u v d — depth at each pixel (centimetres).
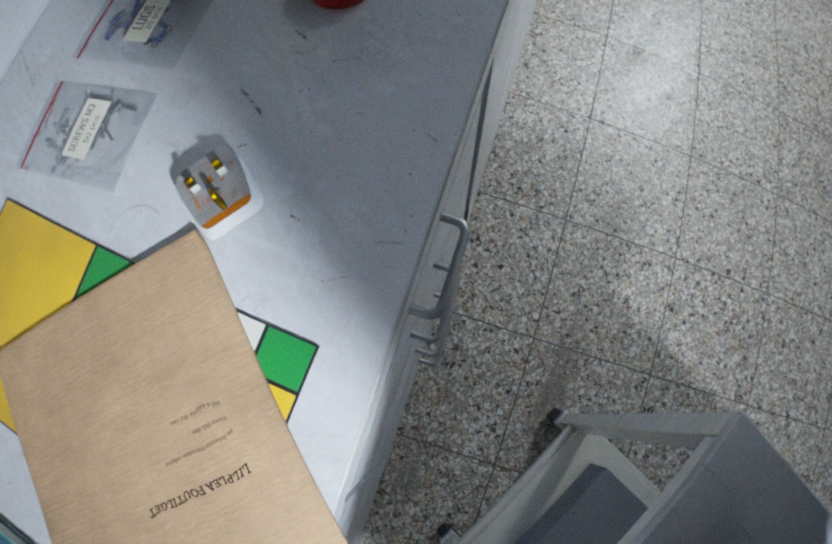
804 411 118.5
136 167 39.1
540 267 128.9
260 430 33.9
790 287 125.9
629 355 123.8
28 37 43.3
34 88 41.7
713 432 45.6
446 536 107.6
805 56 142.6
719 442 42.9
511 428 121.0
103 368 35.0
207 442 33.8
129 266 37.0
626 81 139.7
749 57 142.0
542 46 142.5
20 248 37.7
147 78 41.0
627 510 86.1
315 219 37.7
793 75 140.7
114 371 34.9
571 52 142.0
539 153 135.3
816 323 123.5
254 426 34.0
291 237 37.4
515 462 119.3
